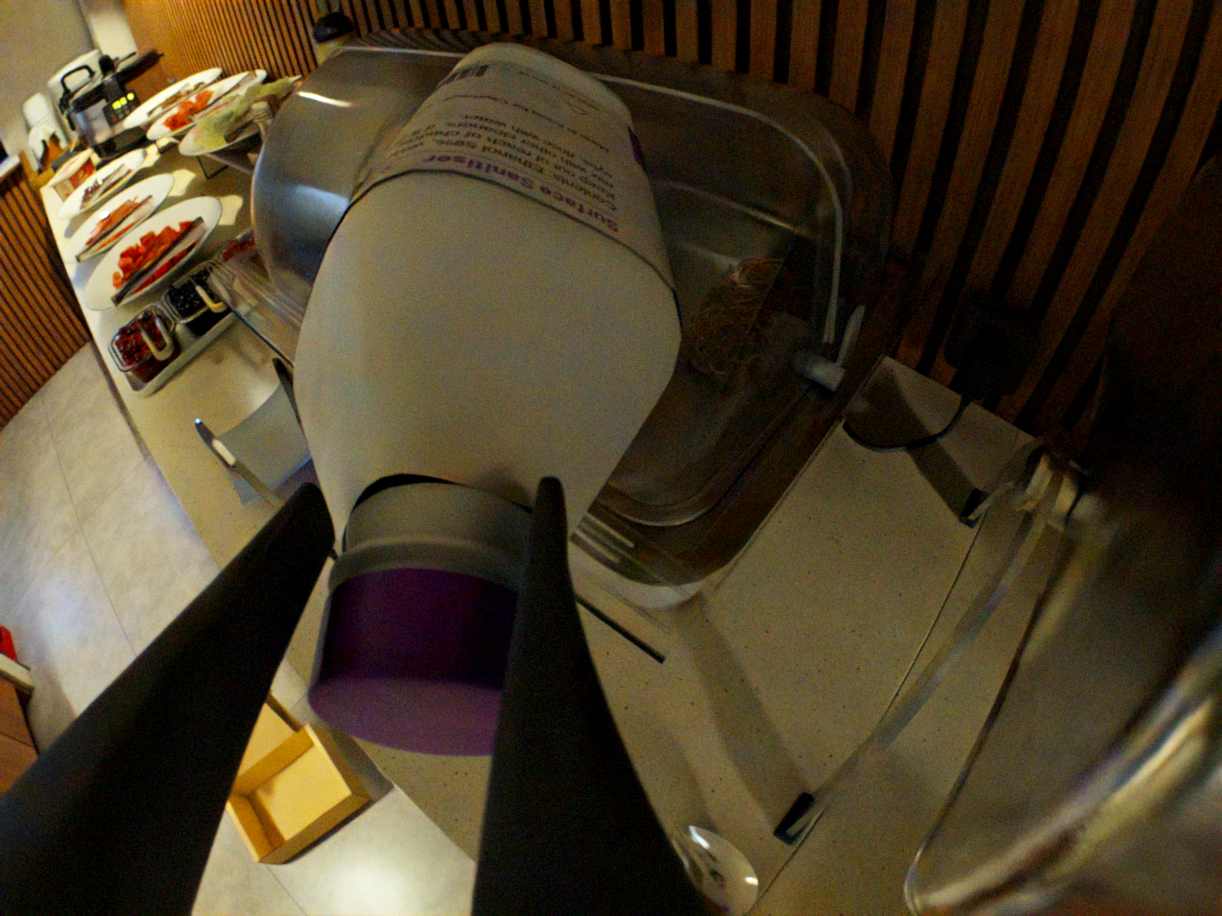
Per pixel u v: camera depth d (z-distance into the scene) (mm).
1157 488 158
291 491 606
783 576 522
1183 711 90
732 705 460
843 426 606
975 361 510
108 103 1252
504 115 145
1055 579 227
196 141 918
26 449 1913
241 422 647
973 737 421
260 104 789
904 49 417
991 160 448
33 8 1232
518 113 150
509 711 56
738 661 481
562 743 52
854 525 546
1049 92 357
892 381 644
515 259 111
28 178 1655
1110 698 123
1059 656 176
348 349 104
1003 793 152
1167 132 310
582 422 112
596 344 117
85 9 1391
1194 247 193
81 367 2189
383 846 1119
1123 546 168
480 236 109
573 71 216
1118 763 103
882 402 628
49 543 1617
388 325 101
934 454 585
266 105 794
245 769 1115
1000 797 152
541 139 144
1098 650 147
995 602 260
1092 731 122
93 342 2292
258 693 72
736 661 482
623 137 188
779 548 538
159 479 1754
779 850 389
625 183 156
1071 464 564
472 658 79
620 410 120
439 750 99
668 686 473
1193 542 117
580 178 140
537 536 81
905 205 528
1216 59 229
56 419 2000
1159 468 163
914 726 434
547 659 61
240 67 1203
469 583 86
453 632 80
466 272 106
